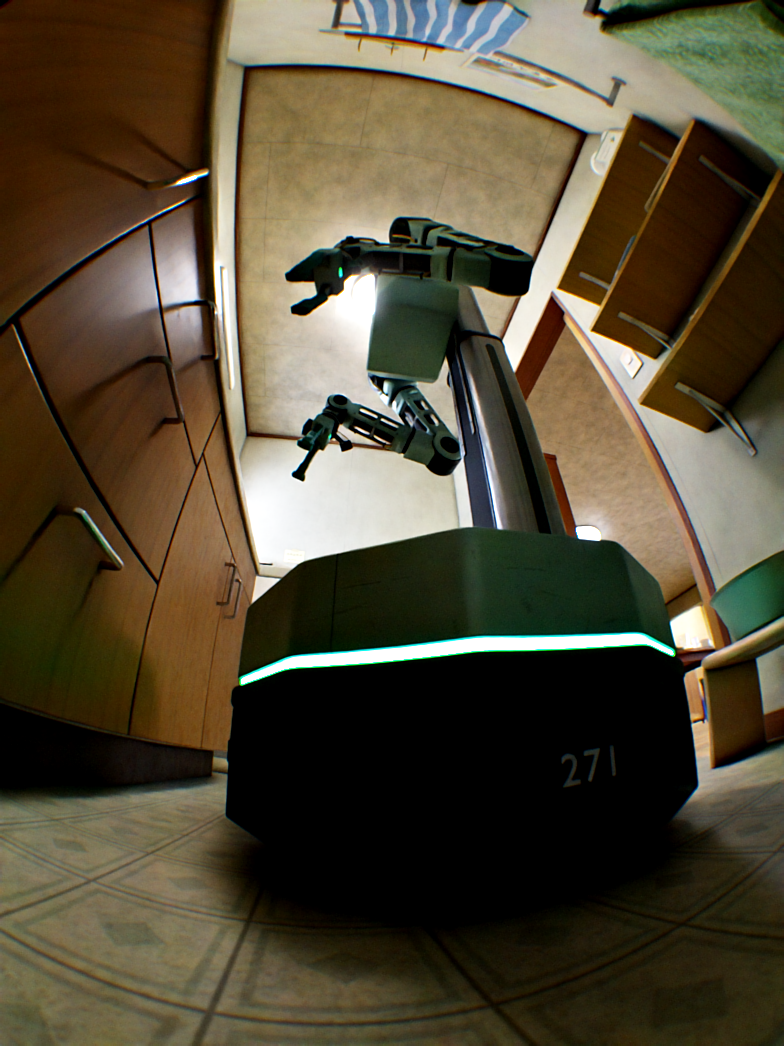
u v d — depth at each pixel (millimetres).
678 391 696
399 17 259
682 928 79
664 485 1081
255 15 288
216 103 261
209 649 834
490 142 1208
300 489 2771
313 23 375
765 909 58
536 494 543
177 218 344
